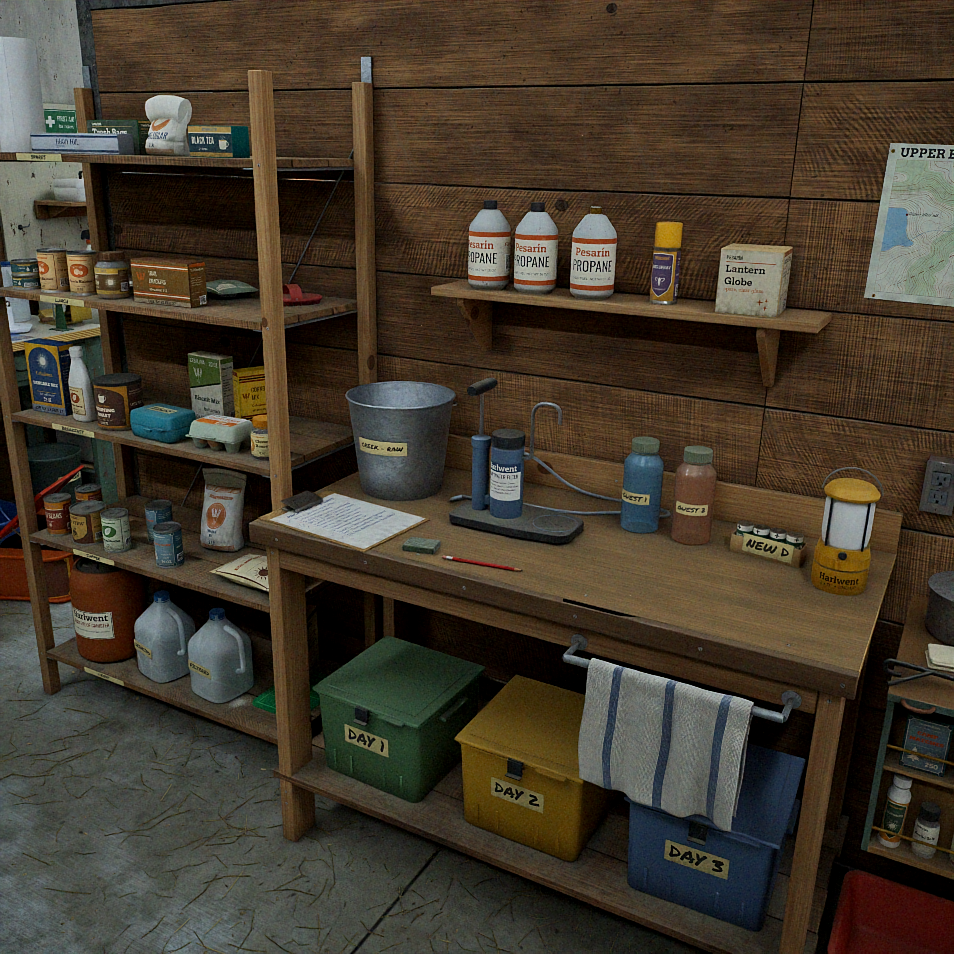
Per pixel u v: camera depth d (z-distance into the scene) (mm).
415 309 2472
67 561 3636
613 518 2202
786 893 2012
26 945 2096
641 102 2048
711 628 1700
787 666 1605
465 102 2244
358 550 1999
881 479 2025
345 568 2071
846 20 1822
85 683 3114
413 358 2534
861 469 1867
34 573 2905
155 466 3126
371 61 2330
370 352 2533
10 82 2442
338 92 2404
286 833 2424
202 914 2189
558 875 2051
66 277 2578
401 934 2143
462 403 2482
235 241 2700
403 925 2168
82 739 2822
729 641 1655
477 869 2341
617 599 1804
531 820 2100
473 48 2198
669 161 2054
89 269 2515
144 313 2364
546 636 1863
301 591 2259
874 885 2109
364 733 2274
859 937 2105
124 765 2707
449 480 2434
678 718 1672
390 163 2388
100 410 2579
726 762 1647
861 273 1932
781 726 2299
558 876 2048
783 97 1911
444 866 2349
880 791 1804
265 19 2448
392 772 2266
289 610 2230
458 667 2407
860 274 1933
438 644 2751
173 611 2795
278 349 2200
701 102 1989
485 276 2177
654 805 1749
